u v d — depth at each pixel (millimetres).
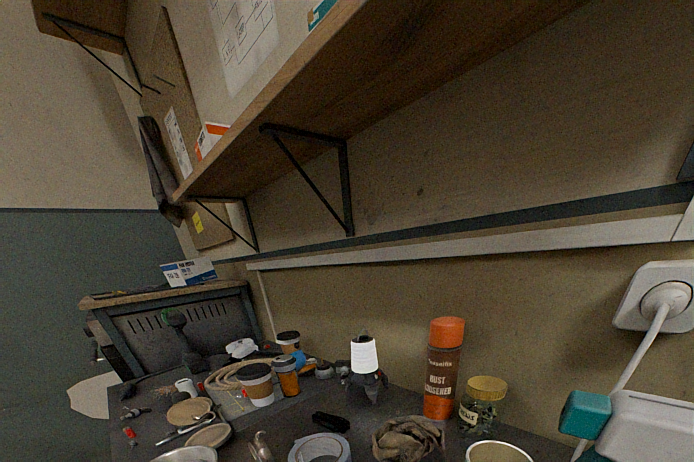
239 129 431
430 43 284
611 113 276
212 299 1124
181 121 920
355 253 600
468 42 289
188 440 550
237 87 661
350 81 333
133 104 1205
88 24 913
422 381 646
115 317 918
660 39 240
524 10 255
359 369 611
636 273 286
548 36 284
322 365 773
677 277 267
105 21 909
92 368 1570
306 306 884
